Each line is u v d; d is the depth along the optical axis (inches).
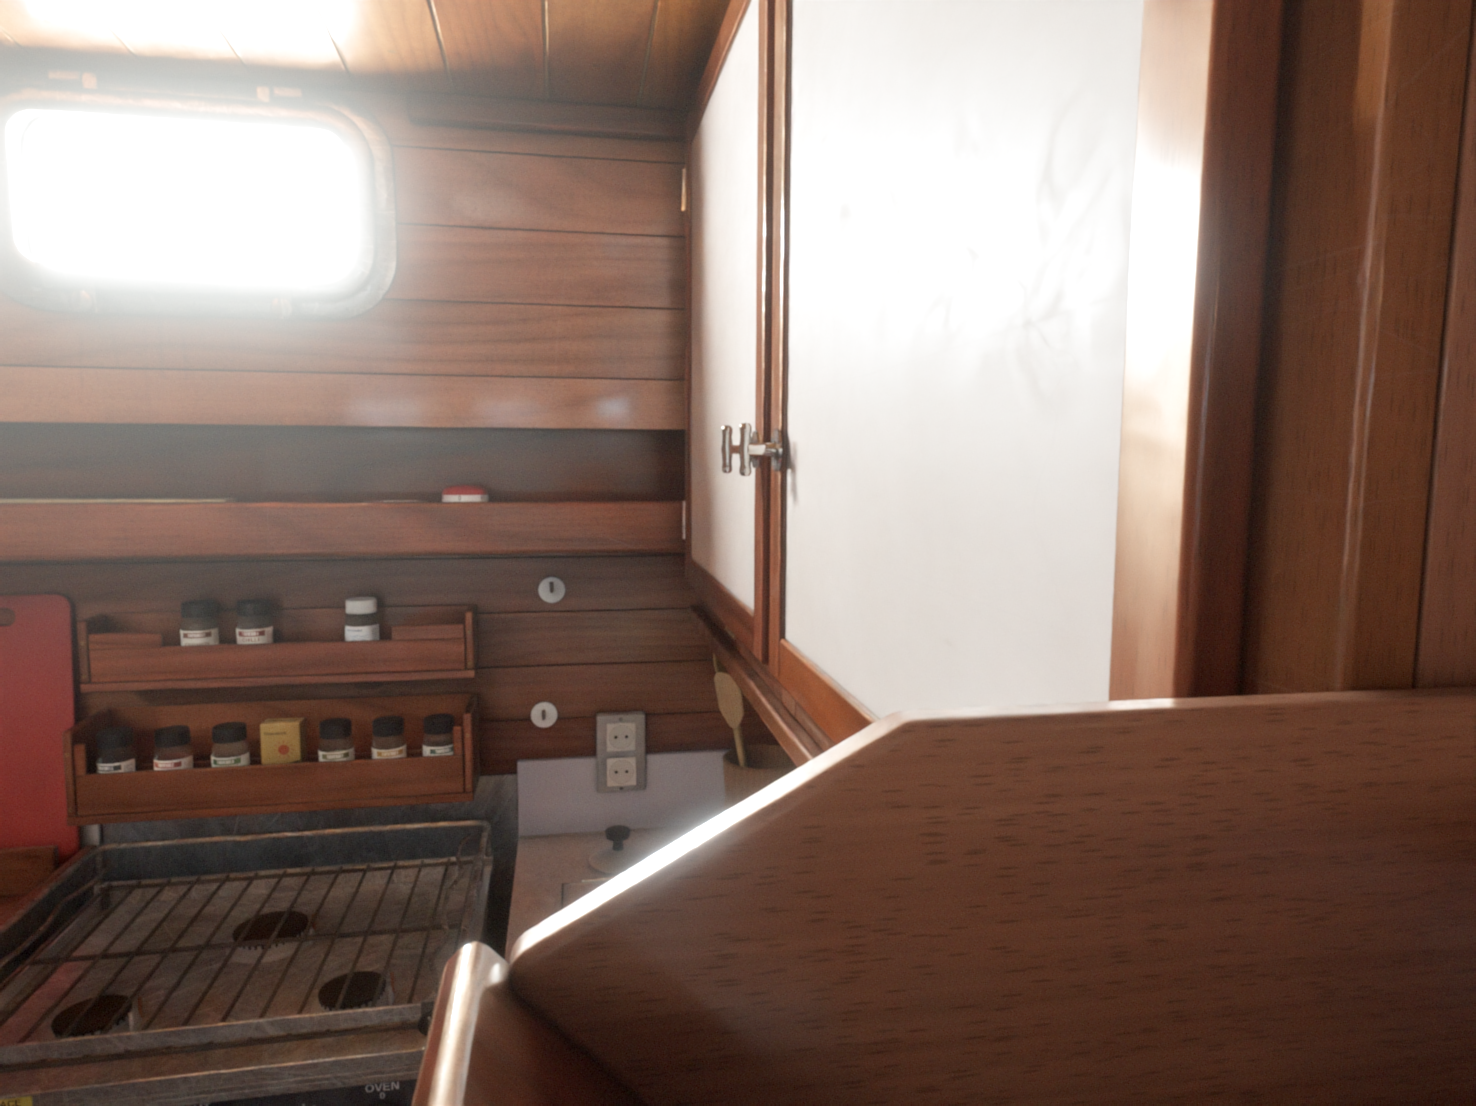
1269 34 9.47
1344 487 8.95
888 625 19.69
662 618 59.47
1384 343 8.68
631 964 7.48
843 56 22.31
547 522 51.24
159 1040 36.25
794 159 27.06
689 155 47.97
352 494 55.32
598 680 59.16
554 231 49.93
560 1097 6.71
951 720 7.83
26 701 52.97
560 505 51.32
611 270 50.46
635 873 7.66
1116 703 8.32
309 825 56.84
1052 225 12.95
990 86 14.76
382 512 49.70
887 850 7.77
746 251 34.19
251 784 51.52
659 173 50.40
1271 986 8.56
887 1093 7.99
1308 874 8.50
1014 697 14.21
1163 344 10.27
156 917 49.97
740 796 55.35
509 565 57.47
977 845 7.90
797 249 26.84
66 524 47.17
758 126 30.87
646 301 50.95
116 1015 39.12
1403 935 8.75
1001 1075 8.17
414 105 47.29
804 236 26.06
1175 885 8.28
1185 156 9.89
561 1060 7.12
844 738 22.25
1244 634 10.28
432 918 47.02
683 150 50.48
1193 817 8.24
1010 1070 8.18
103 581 53.64
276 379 48.15
